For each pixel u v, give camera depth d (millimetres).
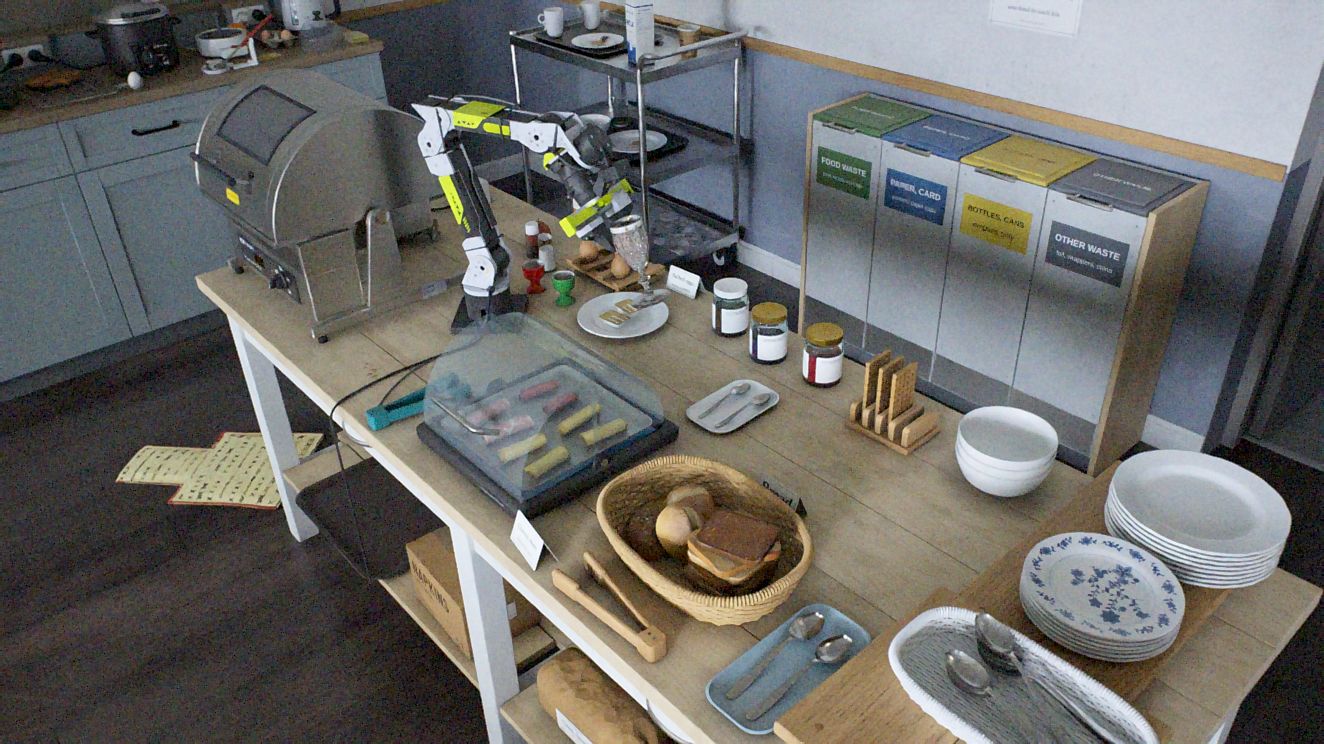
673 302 2172
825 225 3239
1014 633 1170
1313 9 2269
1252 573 1300
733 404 1828
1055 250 2643
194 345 3632
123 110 3194
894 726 1107
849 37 3266
